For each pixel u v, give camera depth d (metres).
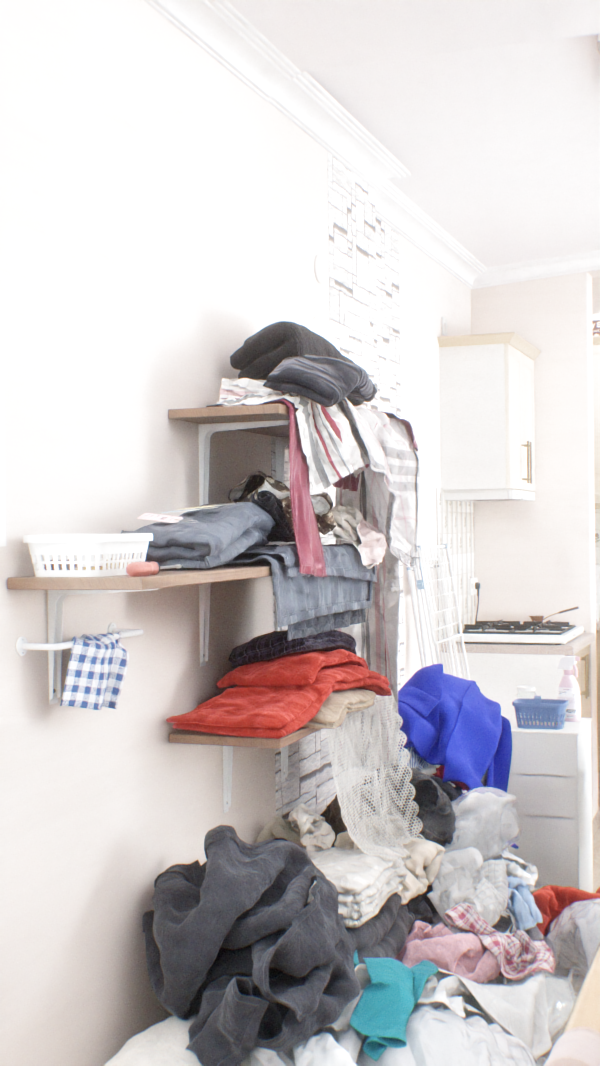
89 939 2.625
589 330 6.422
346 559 3.225
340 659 3.276
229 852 2.699
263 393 3.004
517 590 6.472
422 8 3.125
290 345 3.165
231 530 2.706
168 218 3.006
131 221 2.832
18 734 2.386
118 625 2.755
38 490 2.460
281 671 3.037
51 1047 2.483
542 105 4.085
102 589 2.280
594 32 3.279
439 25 3.232
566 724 4.857
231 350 3.349
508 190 5.036
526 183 4.958
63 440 2.549
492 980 3.331
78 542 2.315
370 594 3.445
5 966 2.338
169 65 3.020
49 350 2.504
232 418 3.004
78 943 2.583
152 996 2.886
